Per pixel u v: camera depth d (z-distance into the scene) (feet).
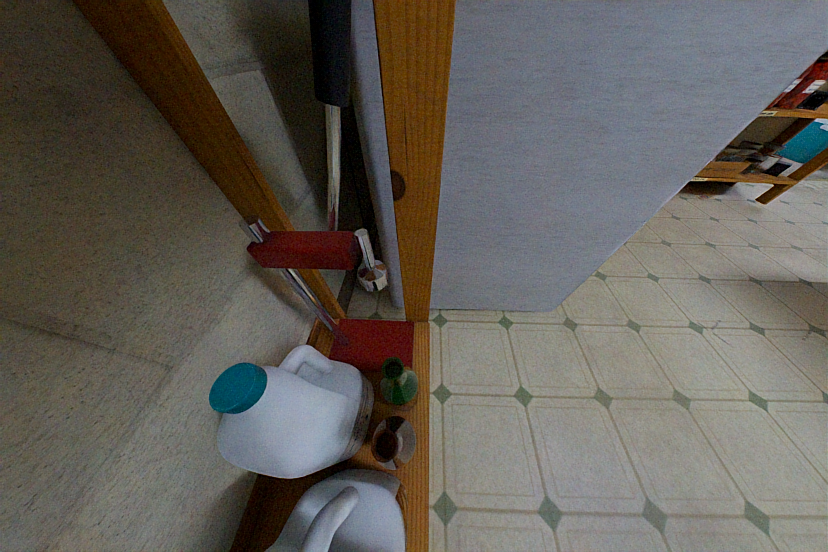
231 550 0.875
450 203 1.192
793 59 0.644
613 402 1.718
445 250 1.501
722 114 0.778
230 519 0.896
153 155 0.601
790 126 3.422
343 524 0.736
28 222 0.399
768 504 1.291
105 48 0.488
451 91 0.788
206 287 0.782
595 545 1.217
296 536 0.706
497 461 1.497
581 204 1.145
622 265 2.739
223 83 0.805
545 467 1.466
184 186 0.691
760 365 1.870
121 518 0.540
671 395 1.736
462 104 0.819
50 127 0.419
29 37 0.385
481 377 1.880
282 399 0.659
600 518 1.290
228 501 0.875
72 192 0.454
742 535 1.211
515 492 1.386
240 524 0.927
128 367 0.561
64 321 0.455
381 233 1.420
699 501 1.318
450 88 0.780
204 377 0.778
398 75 0.528
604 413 1.670
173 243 0.666
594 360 1.949
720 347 1.994
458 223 1.303
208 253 0.786
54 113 0.427
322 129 1.632
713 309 2.278
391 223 1.329
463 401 1.758
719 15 0.588
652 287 2.495
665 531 1.240
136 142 0.561
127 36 0.476
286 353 1.288
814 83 2.478
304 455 0.671
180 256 0.689
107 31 0.469
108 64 0.495
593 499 1.349
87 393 0.485
